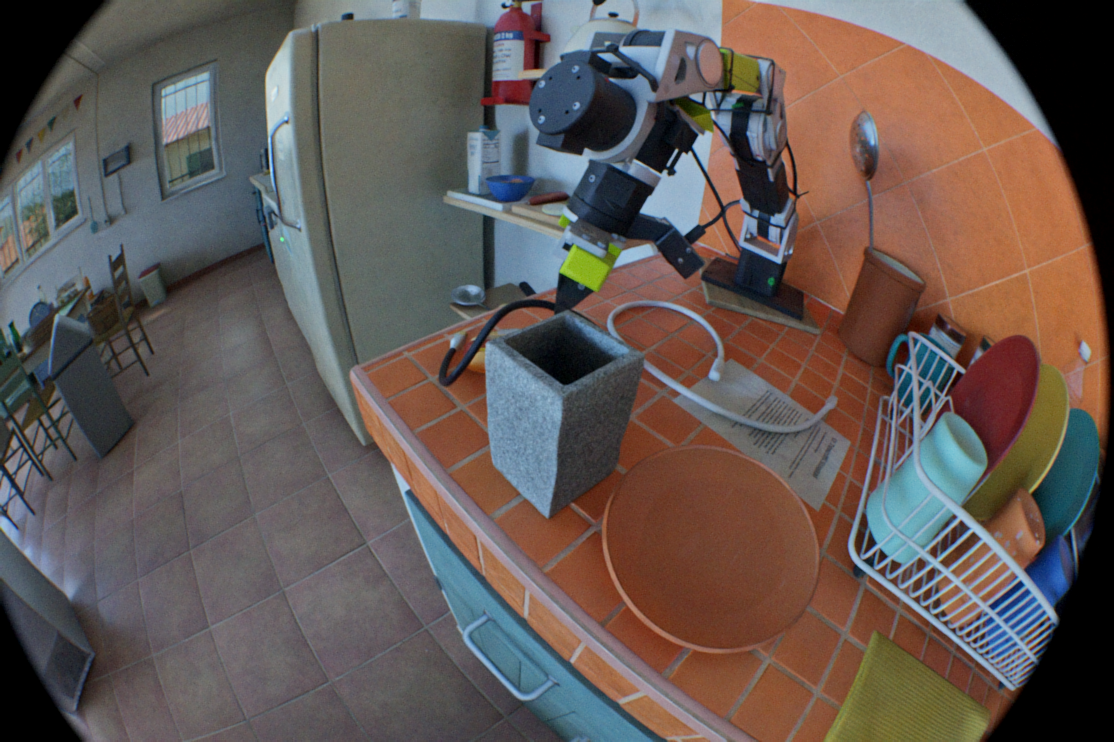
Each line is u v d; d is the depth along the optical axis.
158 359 1.906
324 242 0.911
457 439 0.318
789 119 0.486
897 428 0.307
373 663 0.848
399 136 0.883
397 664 0.859
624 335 0.454
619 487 0.264
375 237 1.011
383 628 0.942
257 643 0.800
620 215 0.275
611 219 0.276
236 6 1.412
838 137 0.430
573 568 0.234
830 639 0.171
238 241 3.273
